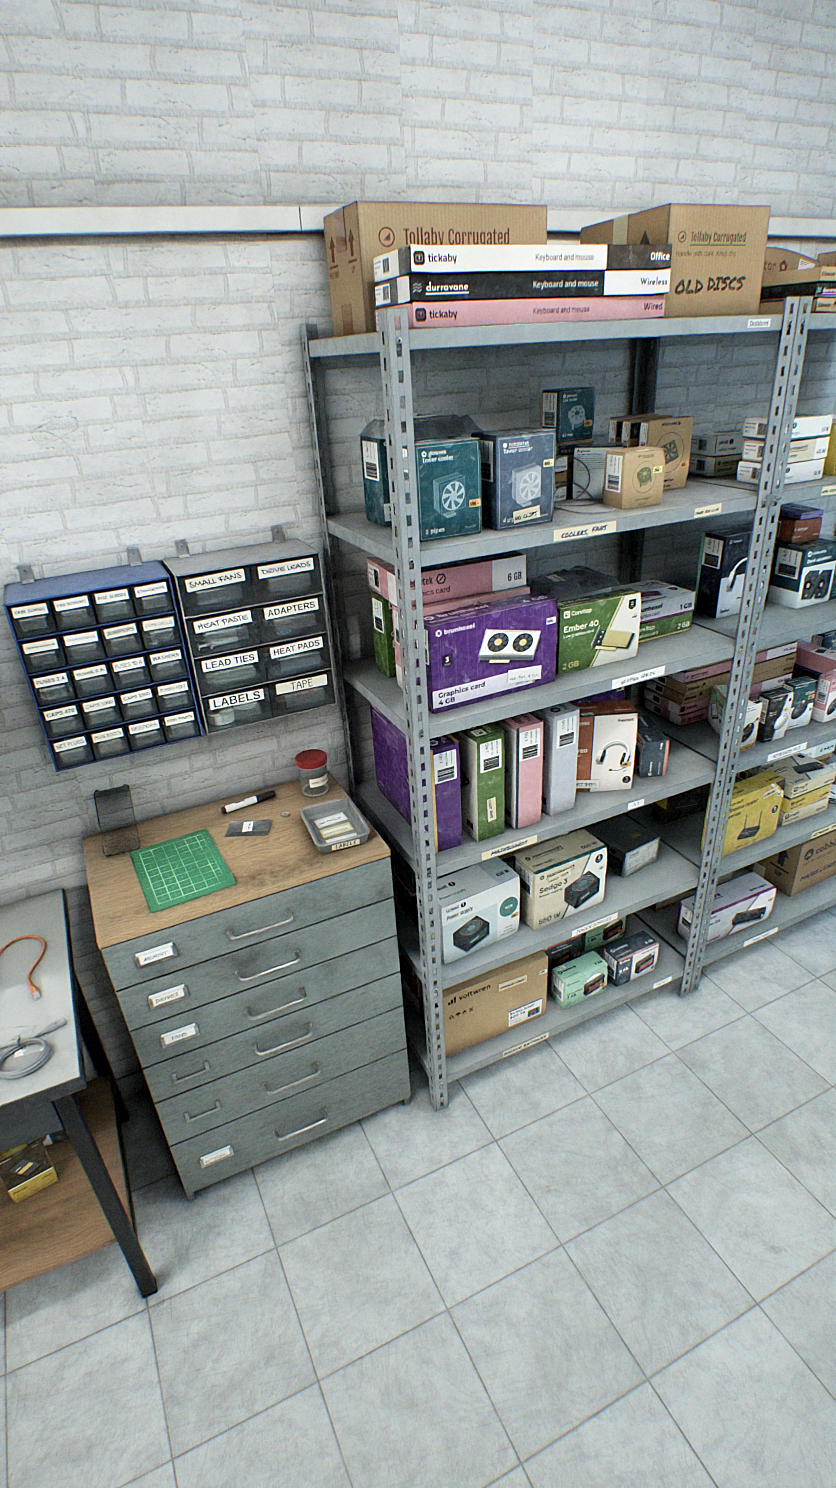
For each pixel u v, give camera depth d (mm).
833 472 1793
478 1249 1719
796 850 2472
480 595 1622
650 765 1938
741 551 1908
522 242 1423
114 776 1731
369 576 1699
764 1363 1483
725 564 1903
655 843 2169
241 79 1298
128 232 1307
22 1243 1587
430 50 1401
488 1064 2063
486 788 1685
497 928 1929
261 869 1599
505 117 1506
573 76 1527
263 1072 1754
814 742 2100
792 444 1675
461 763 1711
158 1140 2011
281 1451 1405
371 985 1788
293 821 1757
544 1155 1914
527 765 1710
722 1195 1793
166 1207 1846
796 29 1684
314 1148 1968
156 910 1492
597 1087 2081
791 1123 1946
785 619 1937
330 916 1645
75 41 1183
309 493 1656
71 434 1415
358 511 1721
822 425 1695
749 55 1664
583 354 1798
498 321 1270
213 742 1803
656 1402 1439
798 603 1999
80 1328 1611
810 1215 1735
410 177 1479
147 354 1415
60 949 1587
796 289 1527
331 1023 1783
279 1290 1663
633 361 1863
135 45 1217
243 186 1367
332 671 1681
